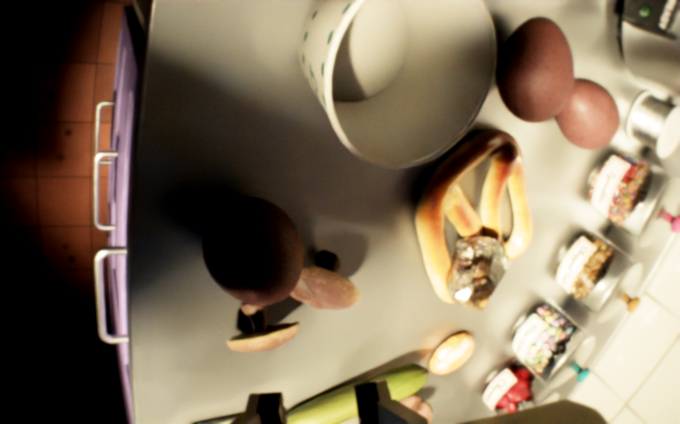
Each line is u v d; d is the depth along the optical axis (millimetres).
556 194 445
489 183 361
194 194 269
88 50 945
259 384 390
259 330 320
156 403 349
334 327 392
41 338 1271
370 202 334
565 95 281
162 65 222
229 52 234
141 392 335
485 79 235
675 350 485
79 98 993
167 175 255
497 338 555
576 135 343
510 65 286
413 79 273
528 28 276
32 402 1377
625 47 351
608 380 574
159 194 259
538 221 454
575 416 127
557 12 318
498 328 540
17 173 1003
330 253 327
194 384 355
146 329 305
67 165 1060
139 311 295
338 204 322
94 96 1008
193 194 269
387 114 270
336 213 325
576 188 459
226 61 236
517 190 387
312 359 403
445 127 250
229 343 302
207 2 215
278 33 240
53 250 1154
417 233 375
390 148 246
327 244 337
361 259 361
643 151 501
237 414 399
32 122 963
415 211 360
